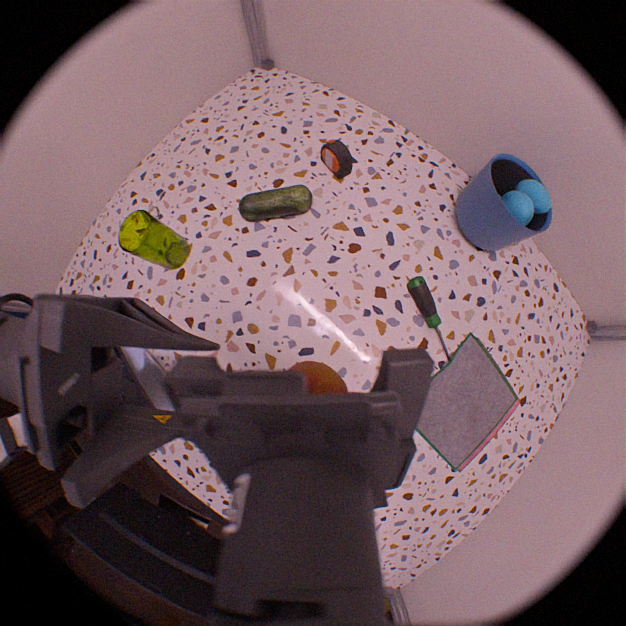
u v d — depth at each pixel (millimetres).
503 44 153
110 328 93
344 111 475
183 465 421
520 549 253
